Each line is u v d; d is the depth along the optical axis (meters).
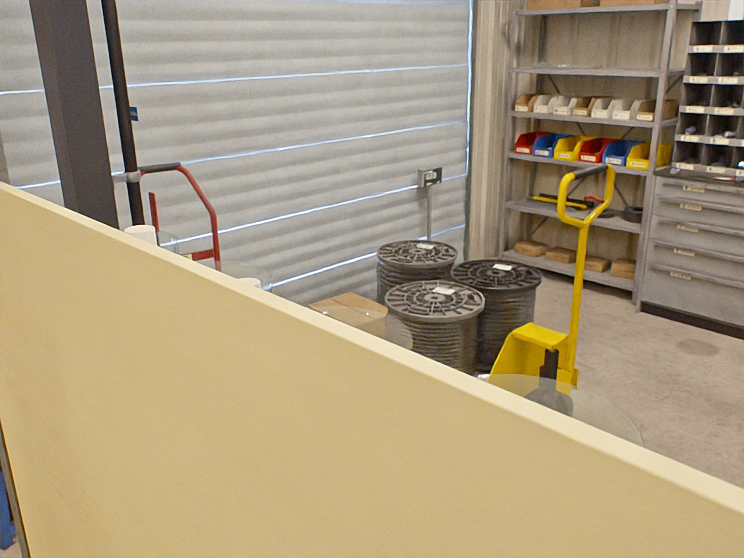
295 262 3.971
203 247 3.501
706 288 4.064
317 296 4.137
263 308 0.362
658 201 4.143
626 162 4.448
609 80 4.737
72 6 0.964
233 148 3.512
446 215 4.861
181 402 0.468
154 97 3.152
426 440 0.293
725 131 4.256
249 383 0.393
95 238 0.508
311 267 4.060
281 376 0.366
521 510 0.263
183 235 3.414
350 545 0.357
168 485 0.524
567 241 5.262
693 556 0.215
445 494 0.293
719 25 4.137
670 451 2.964
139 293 0.474
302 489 0.379
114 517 0.643
